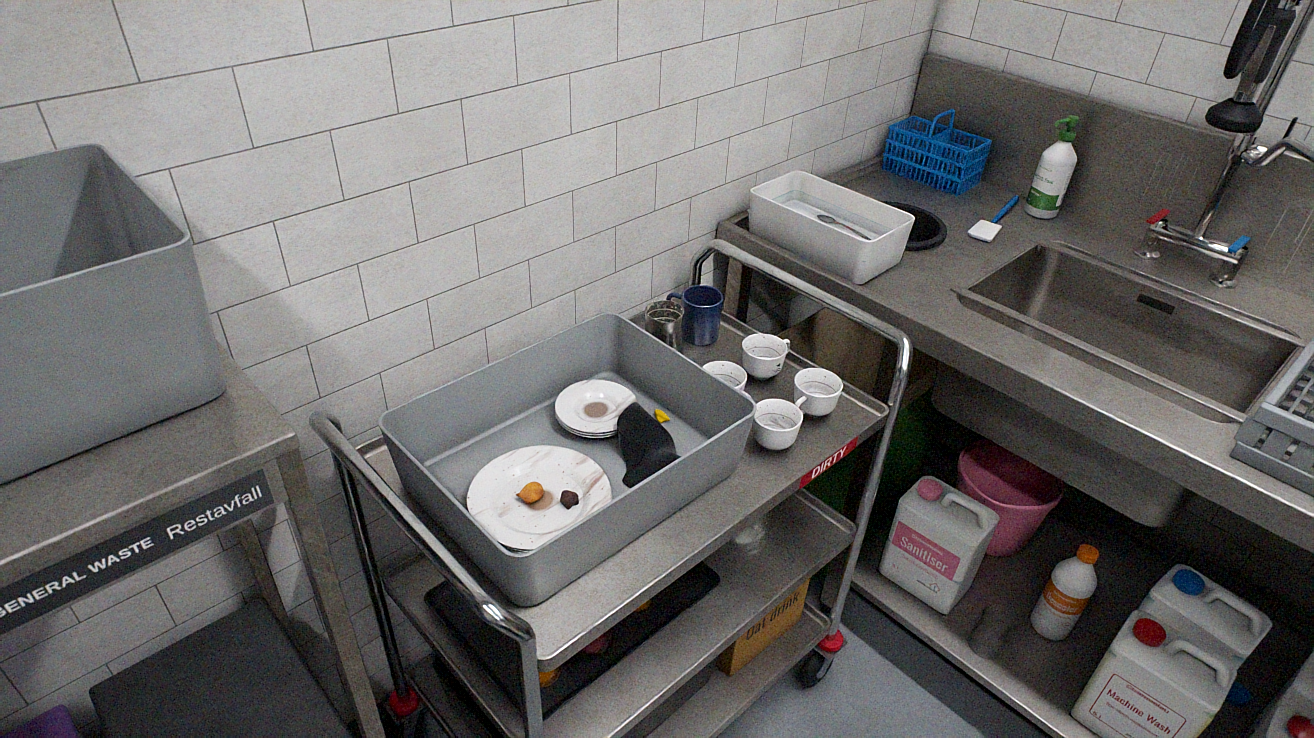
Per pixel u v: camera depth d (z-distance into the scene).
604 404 1.403
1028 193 1.867
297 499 0.808
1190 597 1.609
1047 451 1.539
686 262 1.742
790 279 1.526
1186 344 1.659
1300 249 1.586
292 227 1.109
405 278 1.273
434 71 1.144
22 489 0.692
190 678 1.188
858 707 1.866
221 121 0.986
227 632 1.250
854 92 1.874
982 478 2.095
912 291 1.582
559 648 1.021
